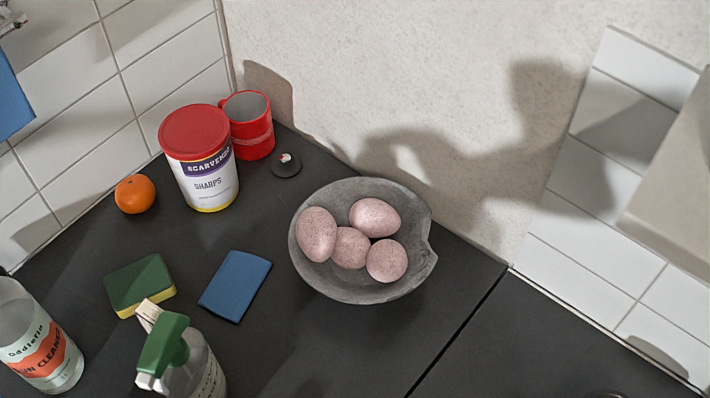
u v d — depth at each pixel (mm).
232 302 842
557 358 805
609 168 644
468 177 839
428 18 693
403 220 896
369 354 808
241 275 870
